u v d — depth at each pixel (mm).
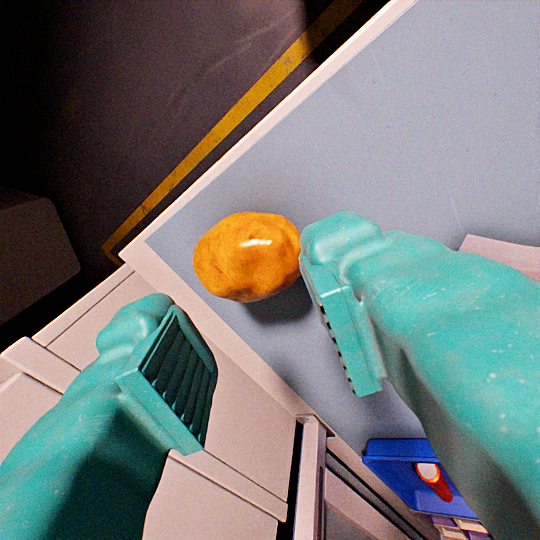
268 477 431
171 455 318
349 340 60
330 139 155
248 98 793
